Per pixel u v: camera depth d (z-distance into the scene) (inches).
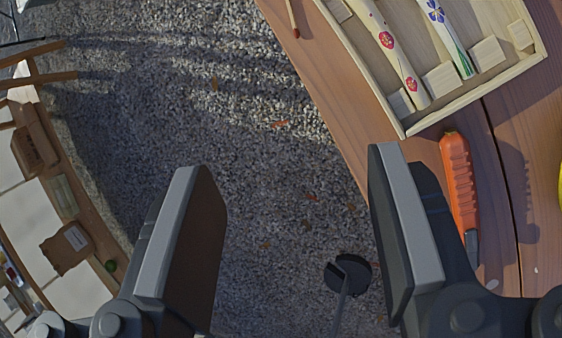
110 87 51.84
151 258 2.06
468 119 7.95
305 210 47.20
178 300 1.99
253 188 49.58
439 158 8.67
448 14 6.93
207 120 47.90
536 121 7.09
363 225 45.54
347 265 45.97
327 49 8.68
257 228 51.73
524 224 8.23
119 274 53.45
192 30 42.38
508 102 7.30
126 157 56.61
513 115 7.36
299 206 47.39
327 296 52.38
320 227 47.23
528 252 8.45
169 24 43.50
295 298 55.27
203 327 2.28
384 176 2.27
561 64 6.13
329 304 53.81
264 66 41.06
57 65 55.95
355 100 8.96
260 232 51.73
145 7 43.57
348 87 8.89
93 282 61.97
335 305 52.75
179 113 48.69
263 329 62.86
